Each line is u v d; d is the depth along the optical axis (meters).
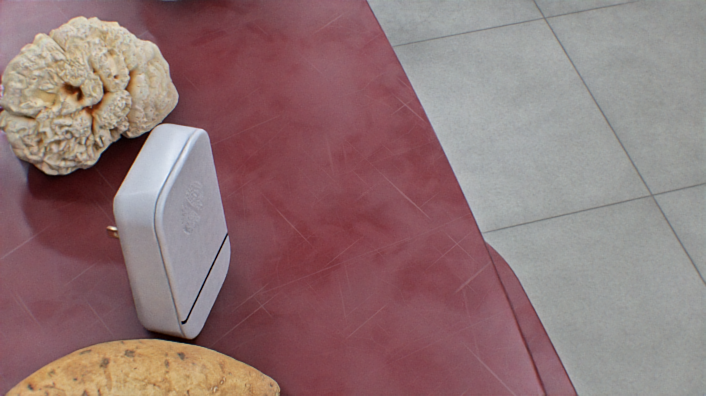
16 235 0.670
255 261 0.658
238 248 0.664
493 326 0.629
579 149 2.125
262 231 0.671
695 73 2.250
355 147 0.713
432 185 0.693
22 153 0.679
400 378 0.609
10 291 0.645
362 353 0.619
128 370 0.553
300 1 0.798
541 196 2.054
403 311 0.636
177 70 0.756
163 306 0.598
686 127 2.159
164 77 0.692
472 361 0.616
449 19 2.350
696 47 2.297
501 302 0.639
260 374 0.578
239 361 0.580
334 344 0.623
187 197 0.579
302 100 0.738
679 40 2.309
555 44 2.302
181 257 0.584
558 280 1.939
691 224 2.013
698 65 2.264
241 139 0.717
